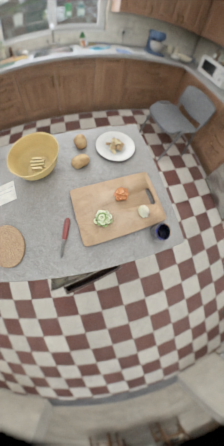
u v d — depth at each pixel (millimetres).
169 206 640
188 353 796
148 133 1900
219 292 1108
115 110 2040
